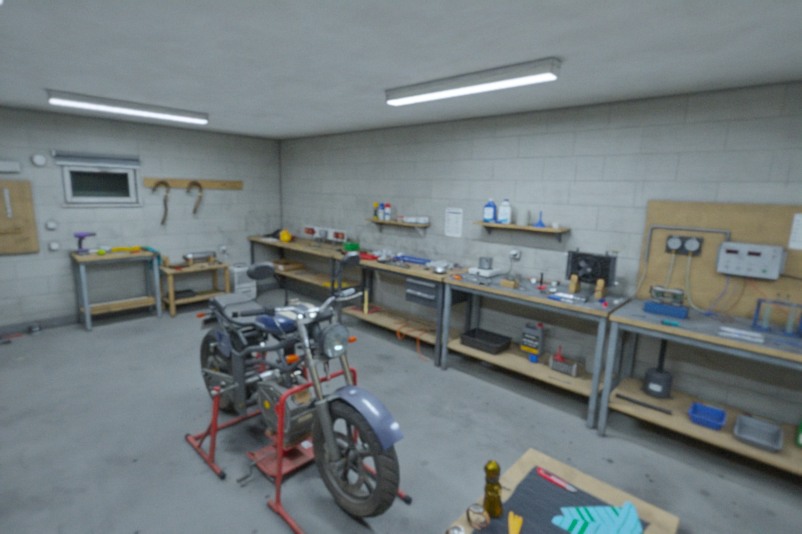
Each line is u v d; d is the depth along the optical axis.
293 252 6.476
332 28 1.857
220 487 2.282
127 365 3.762
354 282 5.392
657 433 2.932
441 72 2.493
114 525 2.009
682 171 2.886
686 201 2.889
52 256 4.567
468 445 2.727
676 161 2.903
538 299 3.103
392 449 1.880
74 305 4.779
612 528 1.369
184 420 2.916
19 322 4.445
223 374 2.709
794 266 2.533
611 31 1.796
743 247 2.624
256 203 6.250
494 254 3.996
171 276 5.065
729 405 2.853
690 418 2.614
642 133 3.026
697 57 2.093
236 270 5.819
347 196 5.416
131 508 2.116
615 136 3.151
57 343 4.219
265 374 2.557
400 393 3.397
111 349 4.110
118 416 2.941
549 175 3.537
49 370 3.618
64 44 2.187
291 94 3.210
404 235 4.790
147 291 5.285
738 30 1.745
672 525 1.406
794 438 2.469
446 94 2.701
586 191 3.343
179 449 2.597
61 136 4.475
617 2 1.526
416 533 2.015
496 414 3.119
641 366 3.210
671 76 2.433
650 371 2.957
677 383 3.054
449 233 4.339
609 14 1.628
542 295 3.172
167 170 5.288
